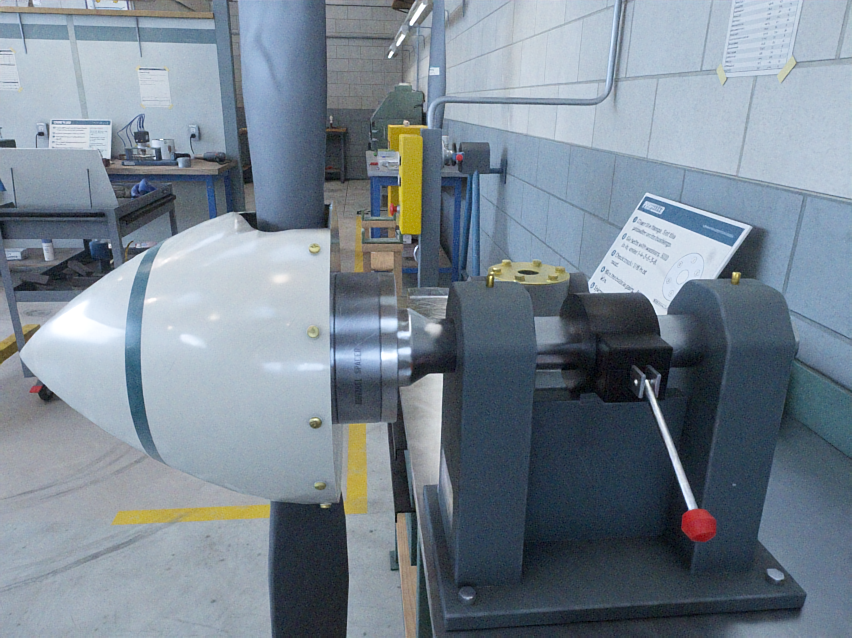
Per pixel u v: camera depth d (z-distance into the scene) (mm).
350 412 560
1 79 4457
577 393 622
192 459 505
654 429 661
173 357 472
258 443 475
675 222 1348
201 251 499
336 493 528
